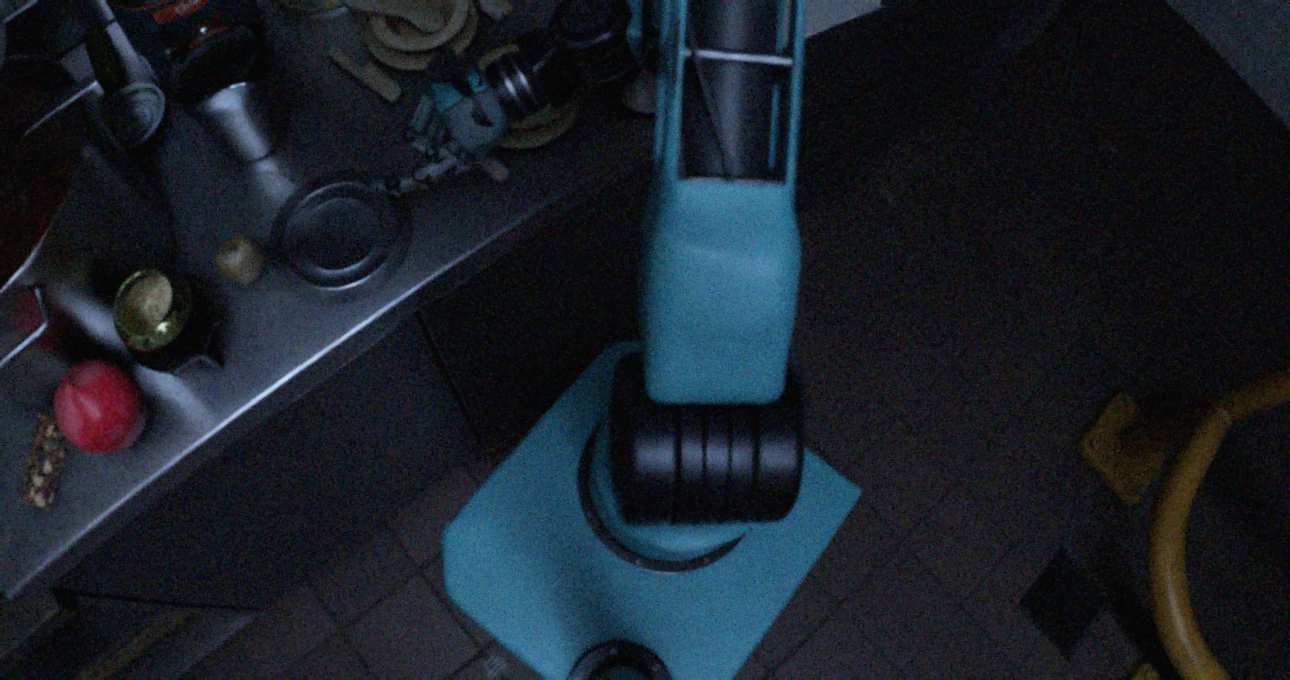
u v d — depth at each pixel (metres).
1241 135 2.445
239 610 1.049
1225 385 1.948
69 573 0.572
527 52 0.607
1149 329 1.966
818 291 1.800
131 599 0.727
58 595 0.571
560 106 0.652
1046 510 1.683
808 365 1.717
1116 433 1.769
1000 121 2.162
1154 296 2.018
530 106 0.627
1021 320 1.884
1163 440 1.603
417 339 0.815
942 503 1.642
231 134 0.643
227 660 1.209
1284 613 1.686
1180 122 2.376
